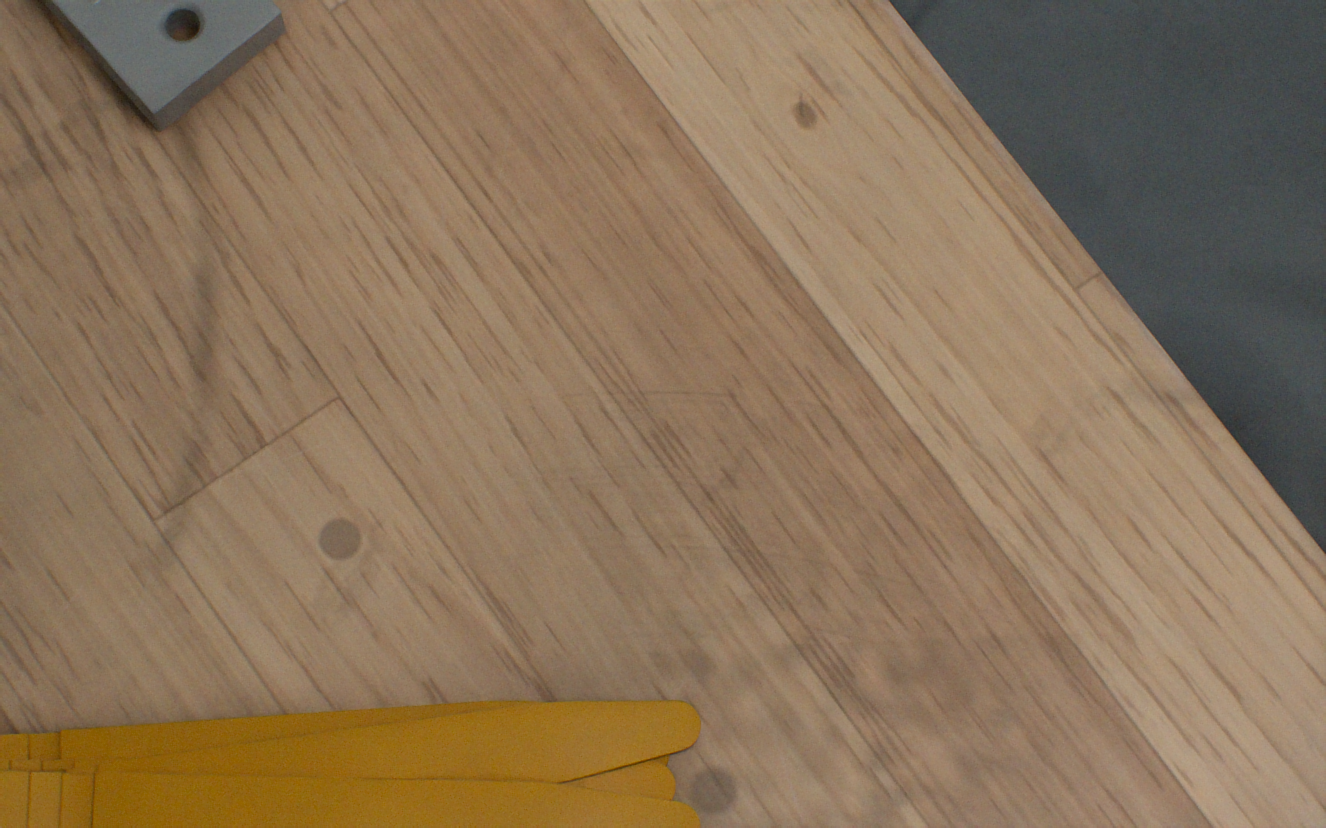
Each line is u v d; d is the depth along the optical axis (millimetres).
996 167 662
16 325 653
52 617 637
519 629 636
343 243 658
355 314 654
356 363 651
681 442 647
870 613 637
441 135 664
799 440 647
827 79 668
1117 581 639
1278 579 639
